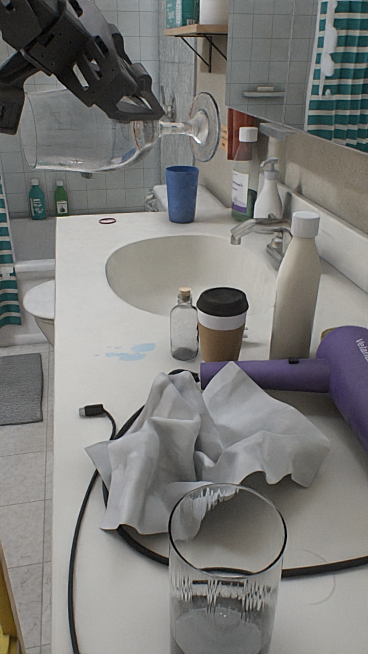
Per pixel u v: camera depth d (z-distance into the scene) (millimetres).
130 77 445
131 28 2598
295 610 400
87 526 468
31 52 445
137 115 513
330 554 444
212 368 626
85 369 698
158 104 521
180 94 2269
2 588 1028
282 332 671
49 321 1779
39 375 2201
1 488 1657
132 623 390
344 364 585
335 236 1012
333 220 1015
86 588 415
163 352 738
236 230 998
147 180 2962
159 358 724
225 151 1739
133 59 2663
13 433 1894
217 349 661
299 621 392
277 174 1170
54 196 2857
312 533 463
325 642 378
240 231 998
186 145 2245
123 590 413
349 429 591
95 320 824
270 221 1003
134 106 517
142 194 2993
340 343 609
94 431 585
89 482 516
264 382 616
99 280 966
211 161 1921
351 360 582
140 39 2628
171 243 1216
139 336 779
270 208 1187
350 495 503
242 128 1229
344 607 402
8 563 1416
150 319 828
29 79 2609
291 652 372
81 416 609
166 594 411
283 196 1242
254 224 997
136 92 560
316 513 484
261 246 1140
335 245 1015
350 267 967
